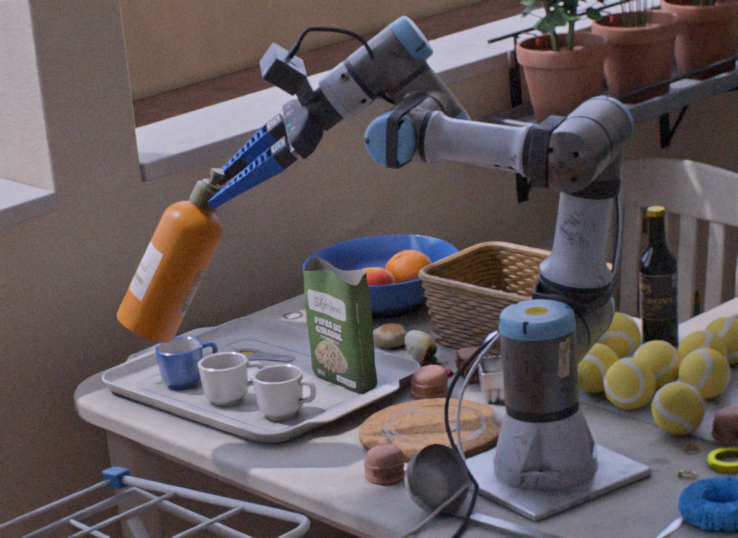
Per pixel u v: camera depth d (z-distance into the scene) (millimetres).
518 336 2336
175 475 3172
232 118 3216
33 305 2933
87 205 2963
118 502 2112
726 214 3351
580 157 2266
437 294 2847
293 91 2457
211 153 3091
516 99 3524
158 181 3042
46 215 2918
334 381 2773
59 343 2976
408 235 3143
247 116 3219
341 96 2466
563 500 2340
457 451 2408
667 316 2761
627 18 3609
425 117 2357
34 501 2999
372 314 2995
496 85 3492
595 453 2402
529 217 3612
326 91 2471
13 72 2914
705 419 2538
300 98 2483
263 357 2895
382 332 2890
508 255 2950
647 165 3469
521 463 2373
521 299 2723
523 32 3479
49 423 2991
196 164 3076
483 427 2568
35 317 2939
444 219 3468
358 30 8438
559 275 2424
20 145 2957
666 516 2294
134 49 7692
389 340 2878
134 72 7712
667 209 3448
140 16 7681
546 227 3648
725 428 2450
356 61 2465
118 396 2827
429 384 2685
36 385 2963
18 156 2970
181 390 2813
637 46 3479
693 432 2504
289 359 2877
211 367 2769
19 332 2925
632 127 2398
